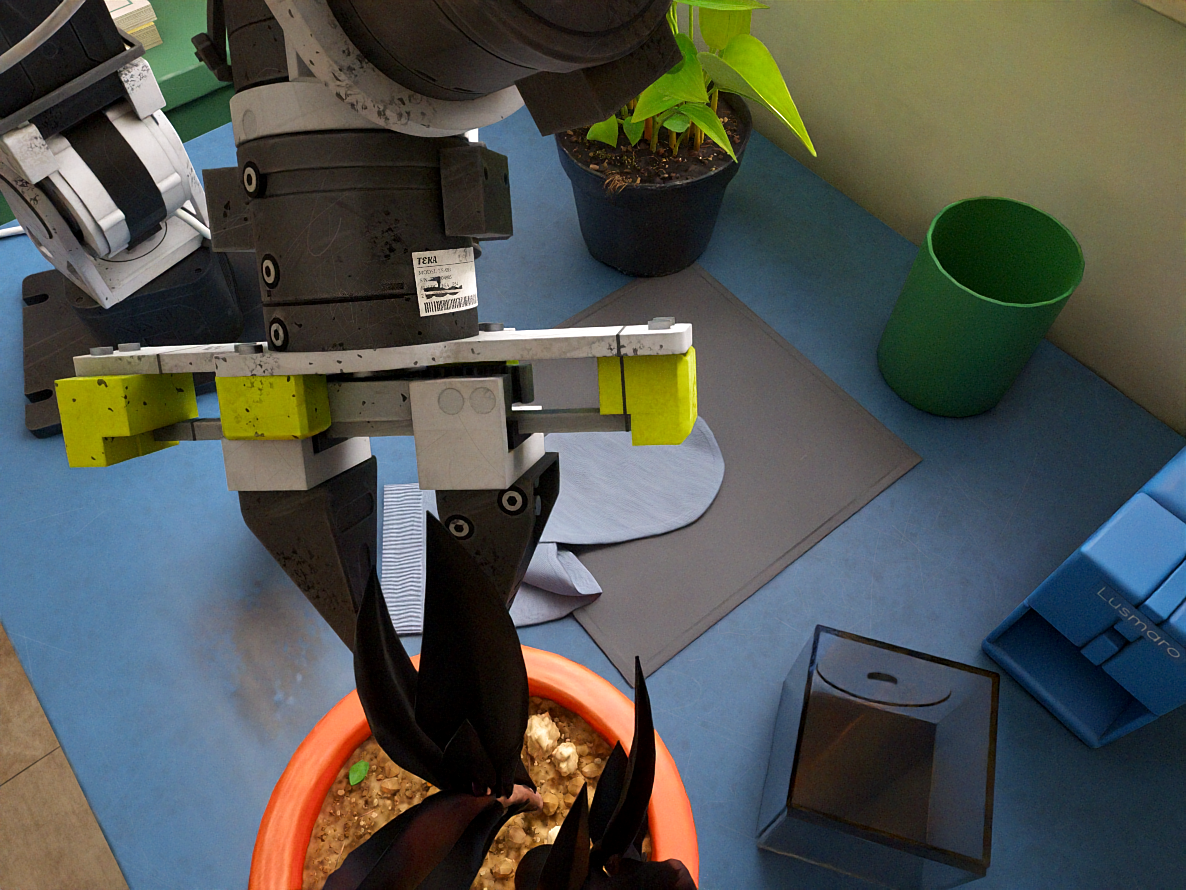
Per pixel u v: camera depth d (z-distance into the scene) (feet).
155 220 1.519
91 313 1.612
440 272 0.703
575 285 1.918
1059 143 1.652
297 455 0.744
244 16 0.652
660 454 1.673
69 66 1.278
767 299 1.896
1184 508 1.201
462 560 0.658
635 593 1.533
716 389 1.764
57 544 1.589
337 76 0.575
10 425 1.726
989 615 1.516
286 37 0.595
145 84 1.377
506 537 0.766
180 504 1.632
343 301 0.674
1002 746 1.400
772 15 2.032
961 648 1.485
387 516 1.606
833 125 2.067
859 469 1.665
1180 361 1.699
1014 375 1.651
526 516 0.751
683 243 1.838
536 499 0.815
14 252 1.972
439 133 0.632
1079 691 1.406
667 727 1.416
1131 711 1.333
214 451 1.694
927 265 1.533
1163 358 1.724
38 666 1.470
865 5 1.822
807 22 1.963
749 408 1.739
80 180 1.375
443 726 0.752
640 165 1.693
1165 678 1.169
